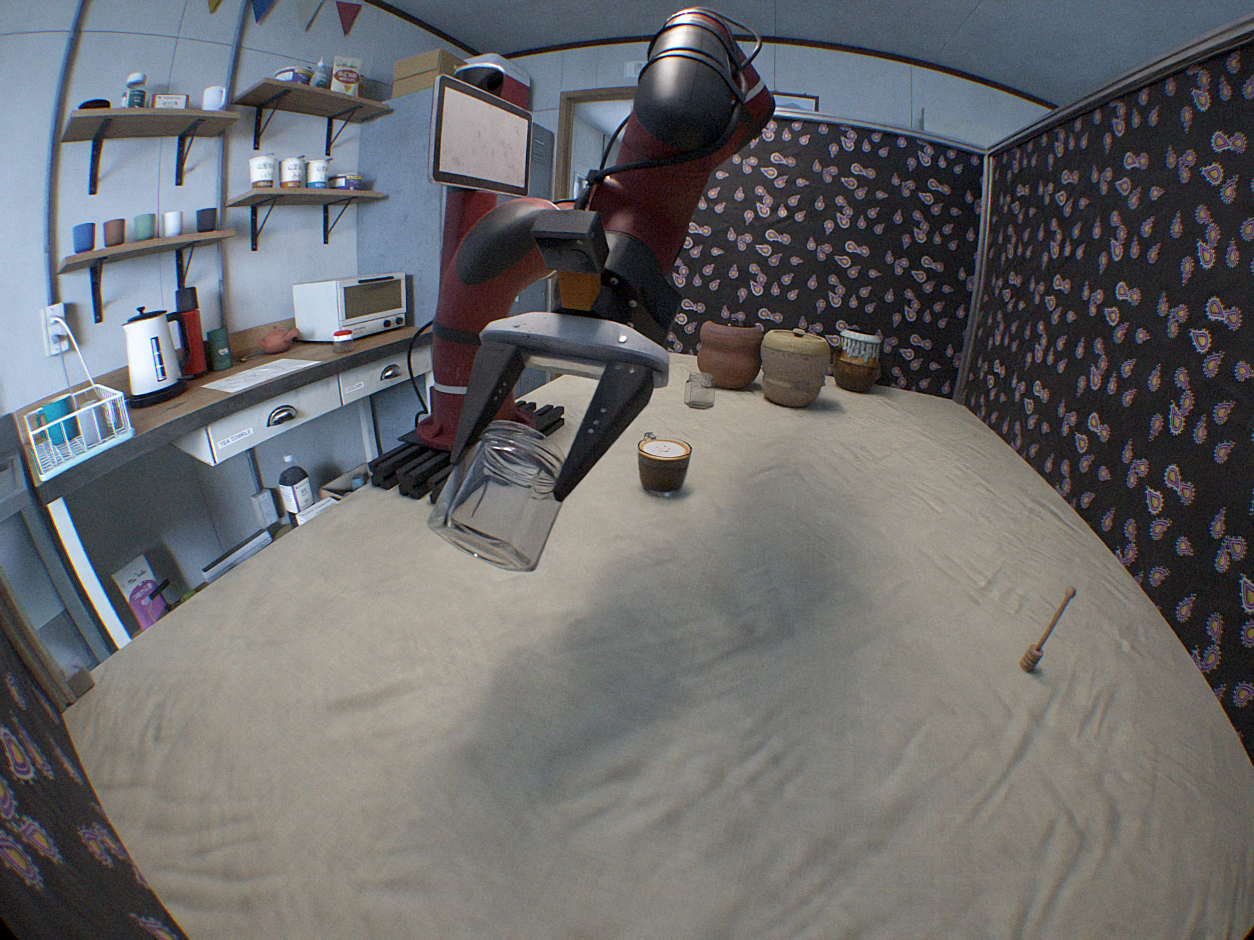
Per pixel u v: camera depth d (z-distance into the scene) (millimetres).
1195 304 327
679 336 1676
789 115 1239
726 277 1546
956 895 162
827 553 569
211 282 1014
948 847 200
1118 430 551
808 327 1517
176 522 999
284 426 982
